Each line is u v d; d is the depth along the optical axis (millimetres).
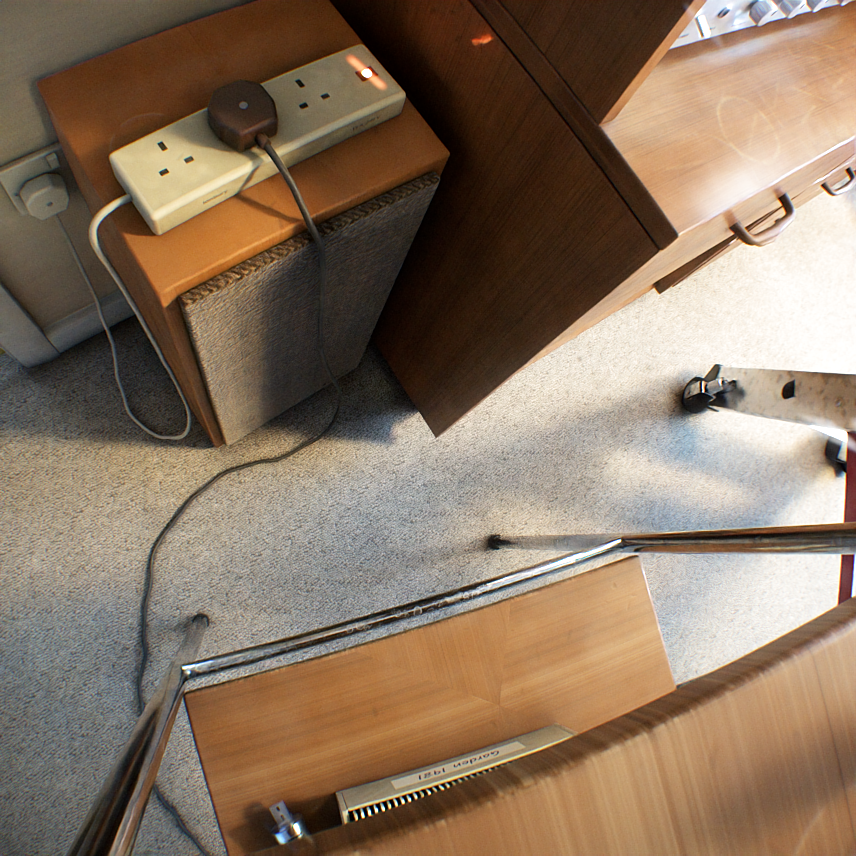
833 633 162
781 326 1437
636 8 348
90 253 808
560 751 141
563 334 621
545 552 1121
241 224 480
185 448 990
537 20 416
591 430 1210
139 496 950
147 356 1007
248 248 478
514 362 701
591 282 524
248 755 484
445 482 1101
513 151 516
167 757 863
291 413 1054
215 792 468
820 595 1277
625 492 1198
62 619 869
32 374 944
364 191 519
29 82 506
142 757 271
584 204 481
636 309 1317
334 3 613
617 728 144
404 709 530
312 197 504
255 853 121
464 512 1097
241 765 480
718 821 138
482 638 565
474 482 1116
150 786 255
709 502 1249
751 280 1445
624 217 453
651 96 453
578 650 588
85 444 944
